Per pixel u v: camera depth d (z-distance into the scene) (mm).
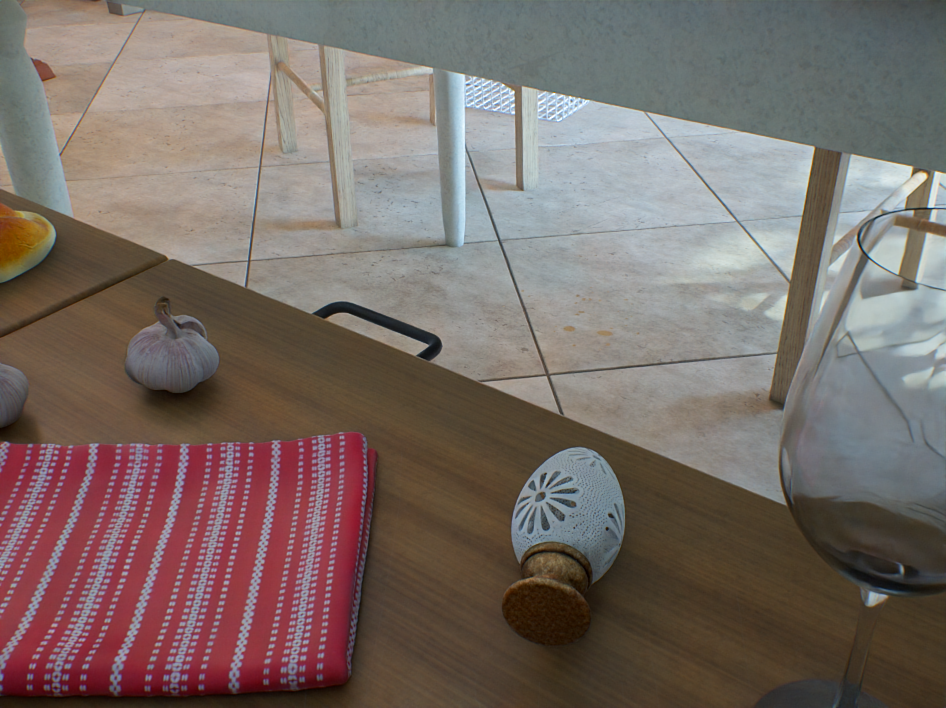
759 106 577
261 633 455
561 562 447
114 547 506
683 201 1995
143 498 539
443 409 620
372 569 504
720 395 1426
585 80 640
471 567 504
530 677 445
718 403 1410
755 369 1480
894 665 446
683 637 463
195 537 512
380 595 489
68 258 809
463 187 1789
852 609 474
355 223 1929
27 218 819
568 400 1425
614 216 1943
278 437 600
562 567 446
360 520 513
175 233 1926
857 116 545
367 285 1730
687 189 2045
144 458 557
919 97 521
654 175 2111
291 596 473
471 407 621
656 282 1714
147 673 436
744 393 1429
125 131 2420
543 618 441
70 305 745
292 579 483
